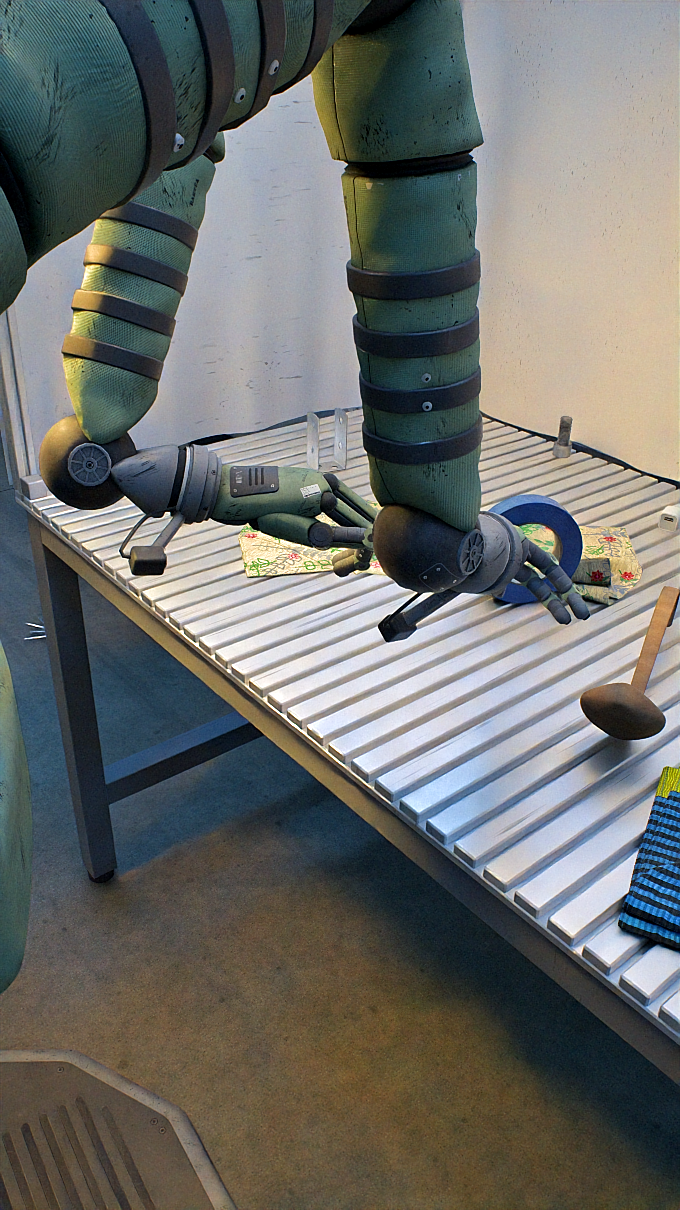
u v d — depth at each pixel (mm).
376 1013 1480
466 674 959
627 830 749
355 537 745
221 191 1393
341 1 376
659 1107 1343
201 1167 1004
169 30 305
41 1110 1055
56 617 1418
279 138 1414
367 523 770
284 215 1476
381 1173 1253
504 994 1516
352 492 770
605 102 1341
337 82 469
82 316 686
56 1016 1458
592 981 664
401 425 574
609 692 781
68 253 1280
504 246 1567
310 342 1620
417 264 516
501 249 1576
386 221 506
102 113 292
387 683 933
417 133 470
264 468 755
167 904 1670
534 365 1584
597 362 1504
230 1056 1406
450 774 807
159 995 1499
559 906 692
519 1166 1264
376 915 1660
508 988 1527
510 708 895
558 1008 1494
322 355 1652
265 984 1524
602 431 1534
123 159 310
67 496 711
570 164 1409
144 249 673
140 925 1626
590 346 1505
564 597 856
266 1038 1435
